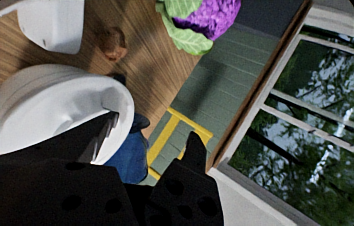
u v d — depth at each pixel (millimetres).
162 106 428
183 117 833
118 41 179
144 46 261
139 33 239
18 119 89
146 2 221
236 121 1060
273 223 847
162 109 437
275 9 1188
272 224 847
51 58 161
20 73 118
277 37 1126
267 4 1213
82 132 69
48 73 117
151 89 343
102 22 185
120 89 144
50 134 108
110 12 187
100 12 177
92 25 177
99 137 74
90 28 177
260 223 862
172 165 50
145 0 218
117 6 190
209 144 1064
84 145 62
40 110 96
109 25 194
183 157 77
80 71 131
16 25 128
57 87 98
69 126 108
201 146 95
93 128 75
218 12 193
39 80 107
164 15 225
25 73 117
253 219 876
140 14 223
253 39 1217
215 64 1239
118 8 192
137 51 254
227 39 1281
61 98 103
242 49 1215
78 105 111
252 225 869
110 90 134
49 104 98
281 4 1189
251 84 1112
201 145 95
